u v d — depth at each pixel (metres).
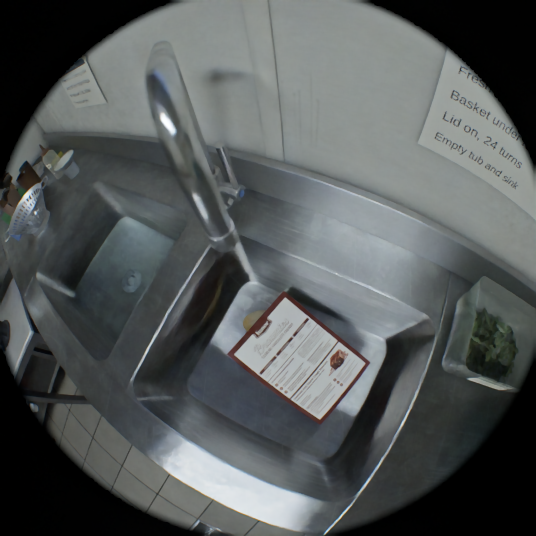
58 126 0.771
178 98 0.113
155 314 0.471
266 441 0.537
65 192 0.705
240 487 0.312
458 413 0.318
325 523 0.255
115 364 0.430
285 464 0.423
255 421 0.594
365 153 0.363
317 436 0.559
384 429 0.383
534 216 0.217
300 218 0.532
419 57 0.172
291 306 0.576
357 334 0.671
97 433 1.075
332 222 0.521
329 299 0.600
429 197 0.361
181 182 0.143
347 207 0.469
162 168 0.655
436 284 0.439
